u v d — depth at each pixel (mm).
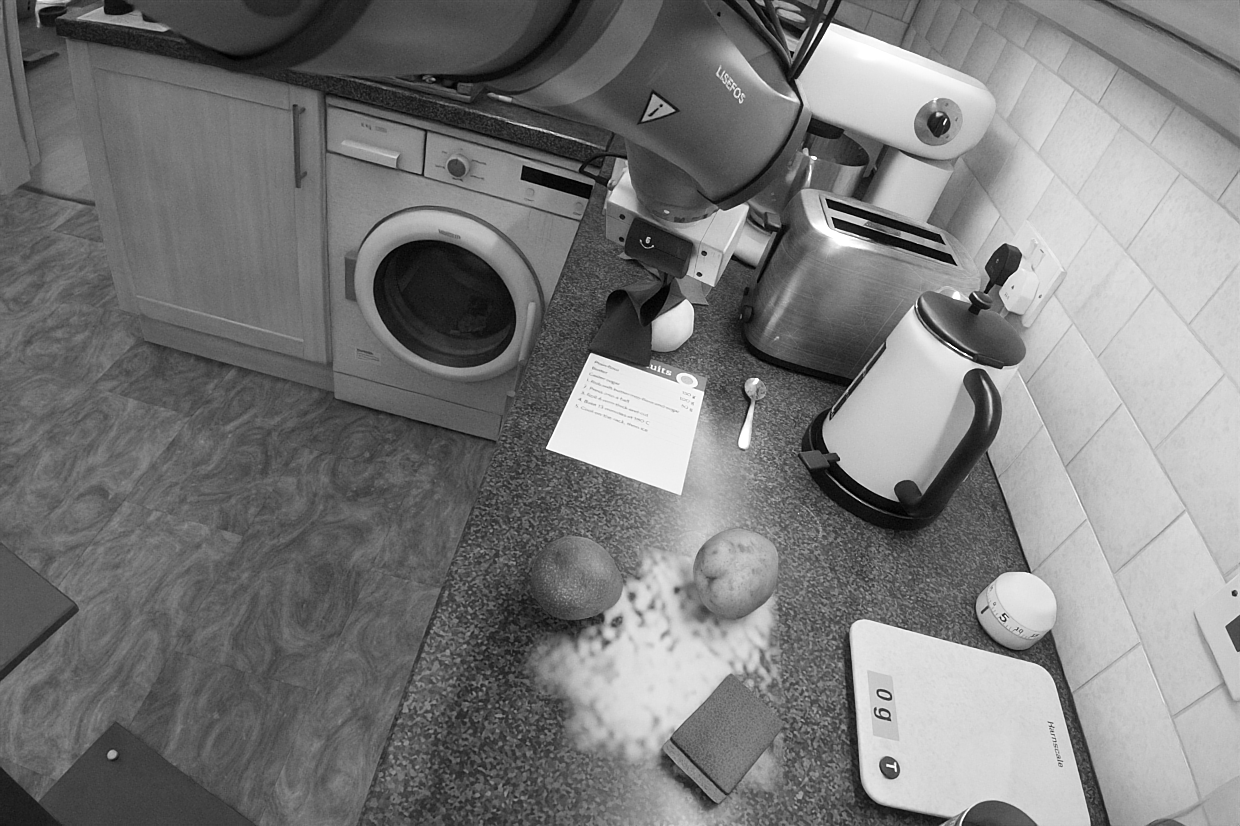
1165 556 582
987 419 603
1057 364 806
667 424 787
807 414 871
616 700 539
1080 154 845
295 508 1638
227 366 1901
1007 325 688
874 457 727
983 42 1196
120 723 1196
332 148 1414
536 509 653
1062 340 807
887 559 724
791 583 668
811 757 544
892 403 698
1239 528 512
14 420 1581
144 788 1124
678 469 739
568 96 387
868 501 758
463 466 1866
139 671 1274
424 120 1361
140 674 1270
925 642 634
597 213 1115
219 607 1415
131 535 1469
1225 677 480
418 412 1899
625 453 736
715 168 483
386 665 1429
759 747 514
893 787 522
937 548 756
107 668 1258
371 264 1545
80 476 1532
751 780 519
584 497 679
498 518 634
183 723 1233
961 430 686
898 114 971
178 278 1656
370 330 1727
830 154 1160
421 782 459
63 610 469
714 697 535
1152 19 313
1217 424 559
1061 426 772
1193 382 596
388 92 1287
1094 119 827
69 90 2820
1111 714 592
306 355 1772
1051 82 945
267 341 1755
